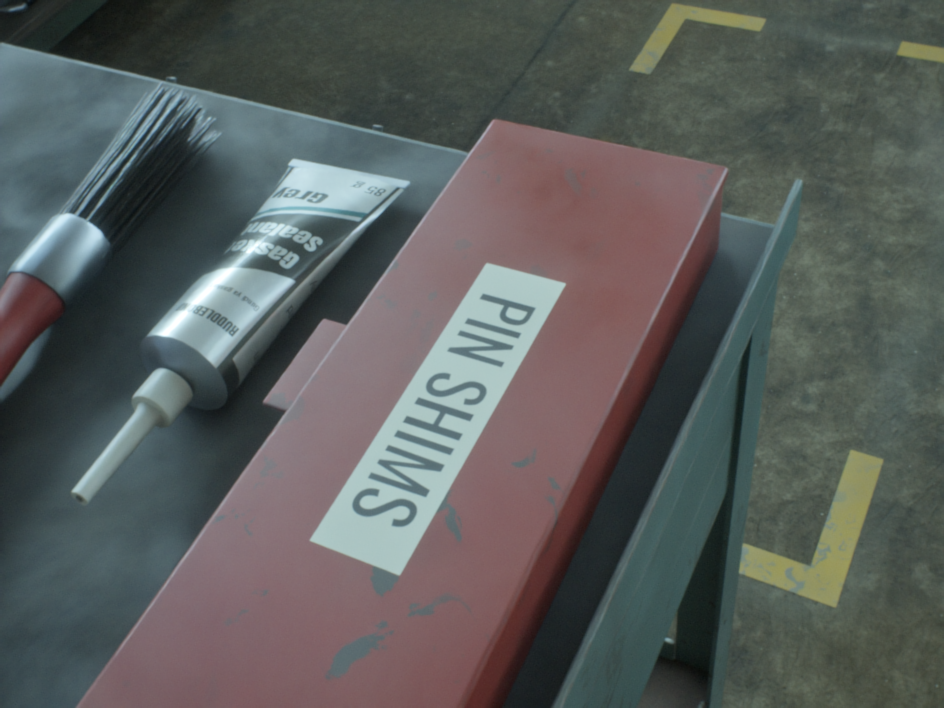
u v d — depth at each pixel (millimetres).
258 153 505
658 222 388
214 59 2122
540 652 331
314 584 309
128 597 360
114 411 413
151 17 2249
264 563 315
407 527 317
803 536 1310
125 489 388
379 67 2041
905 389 1432
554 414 338
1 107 554
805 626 1236
